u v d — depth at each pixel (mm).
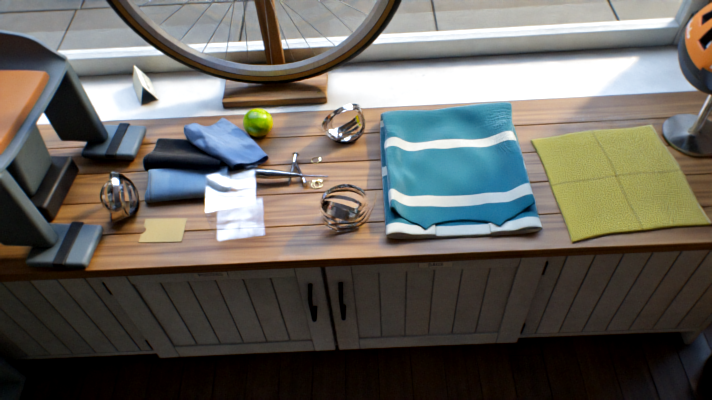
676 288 1365
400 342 1513
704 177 1259
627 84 1456
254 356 1636
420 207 1224
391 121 1350
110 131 1388
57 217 1272
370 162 1331
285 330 1459
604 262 1272
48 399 1588
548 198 1243
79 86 1250
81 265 1158
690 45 1133
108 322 1428
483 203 1227
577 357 1592
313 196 1276
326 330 1449
